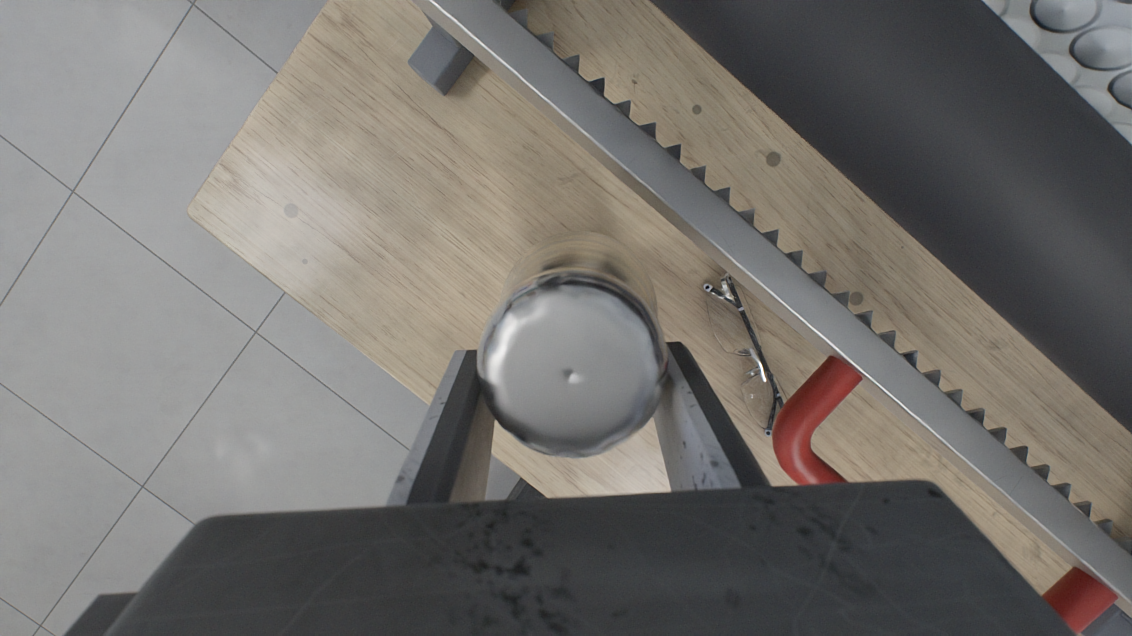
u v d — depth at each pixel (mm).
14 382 1285
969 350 354
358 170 345
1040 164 81
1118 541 180
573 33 329
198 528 53
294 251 355
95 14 1148
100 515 1335
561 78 150
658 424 116
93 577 1363
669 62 331
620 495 55
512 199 346
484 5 148
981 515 373
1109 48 82
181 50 1155
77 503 1331
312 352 1255
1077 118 81
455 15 148
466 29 149
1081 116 81
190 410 1285
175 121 1179
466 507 54
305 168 346
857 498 54
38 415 1296
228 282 1233
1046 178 82
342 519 53
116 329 1258
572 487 377
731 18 88
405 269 355
